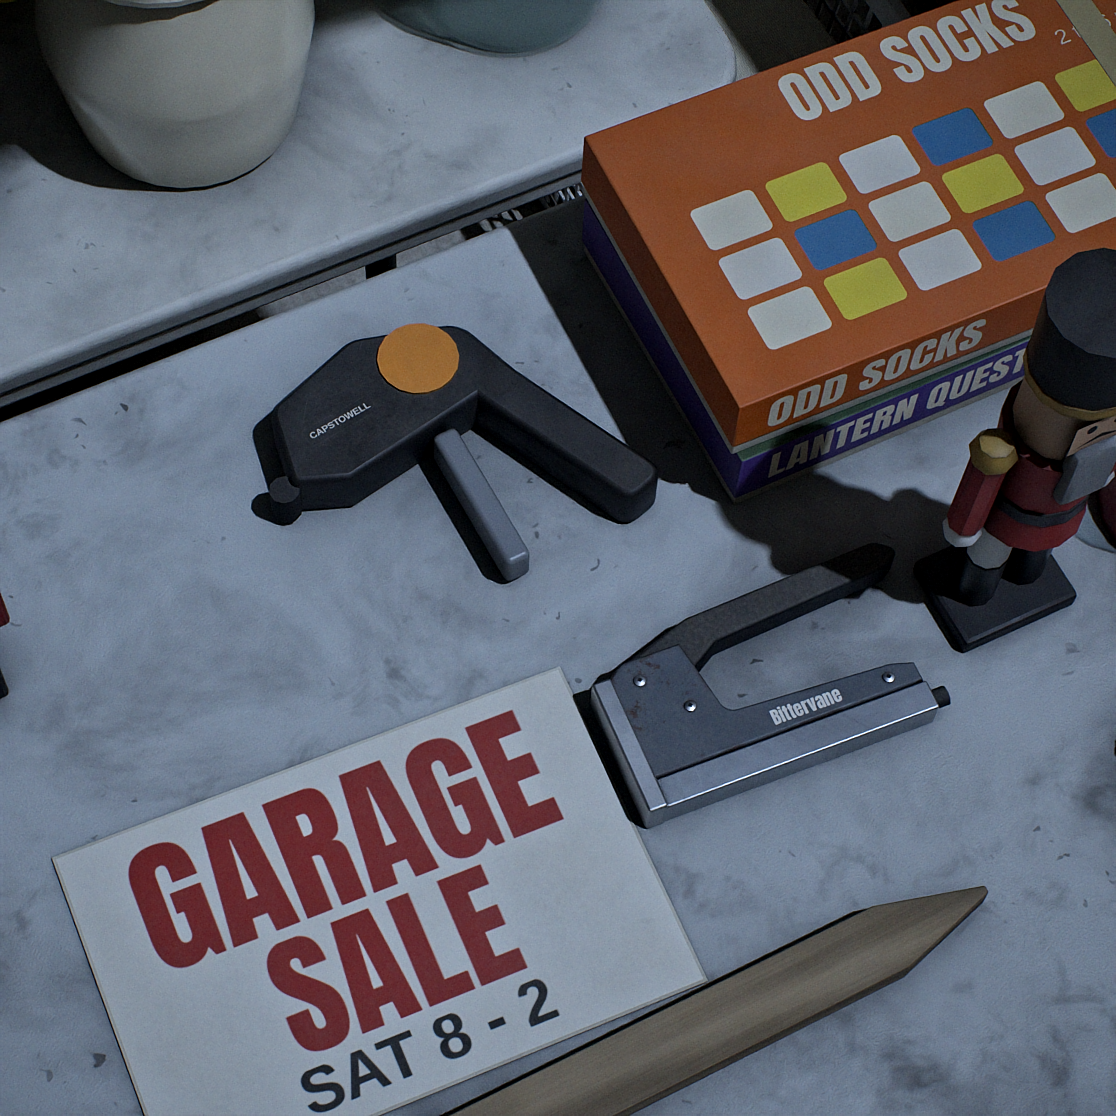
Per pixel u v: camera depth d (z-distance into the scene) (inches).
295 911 53.64
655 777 54.20
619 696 55.05
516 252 61.40
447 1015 52.70
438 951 53.32
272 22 57.90
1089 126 58.18
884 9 92.70
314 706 55.87
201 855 54.15
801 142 57.76
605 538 57.94
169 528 57.77
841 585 56.58
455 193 62.17
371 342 58.48
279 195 61.97
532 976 53.13
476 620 56.92
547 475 58.64
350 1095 51.89
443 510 58.16
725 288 55.93
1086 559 58.02
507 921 53.66
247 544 57.63
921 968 53.52
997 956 53.68
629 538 57.96
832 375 55.18
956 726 56.06
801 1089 52.28
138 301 60.49
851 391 56.30
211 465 58.53
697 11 64.87
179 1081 51.93
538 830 54.60
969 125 58.10
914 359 56.32
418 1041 52.44
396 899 53.82
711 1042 51.91
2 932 53.35
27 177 62.02
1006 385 59.81
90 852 54.11
